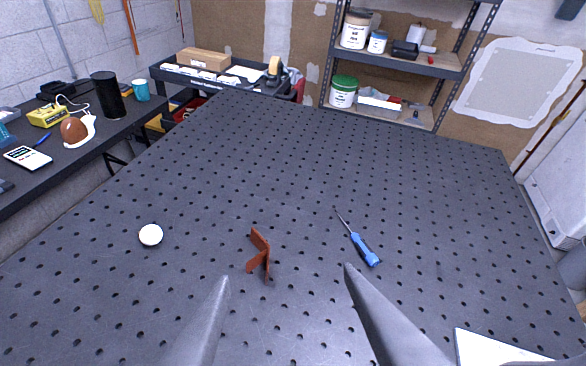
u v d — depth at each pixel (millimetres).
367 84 2473
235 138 1115
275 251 742
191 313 606
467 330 635
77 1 1593
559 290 736
